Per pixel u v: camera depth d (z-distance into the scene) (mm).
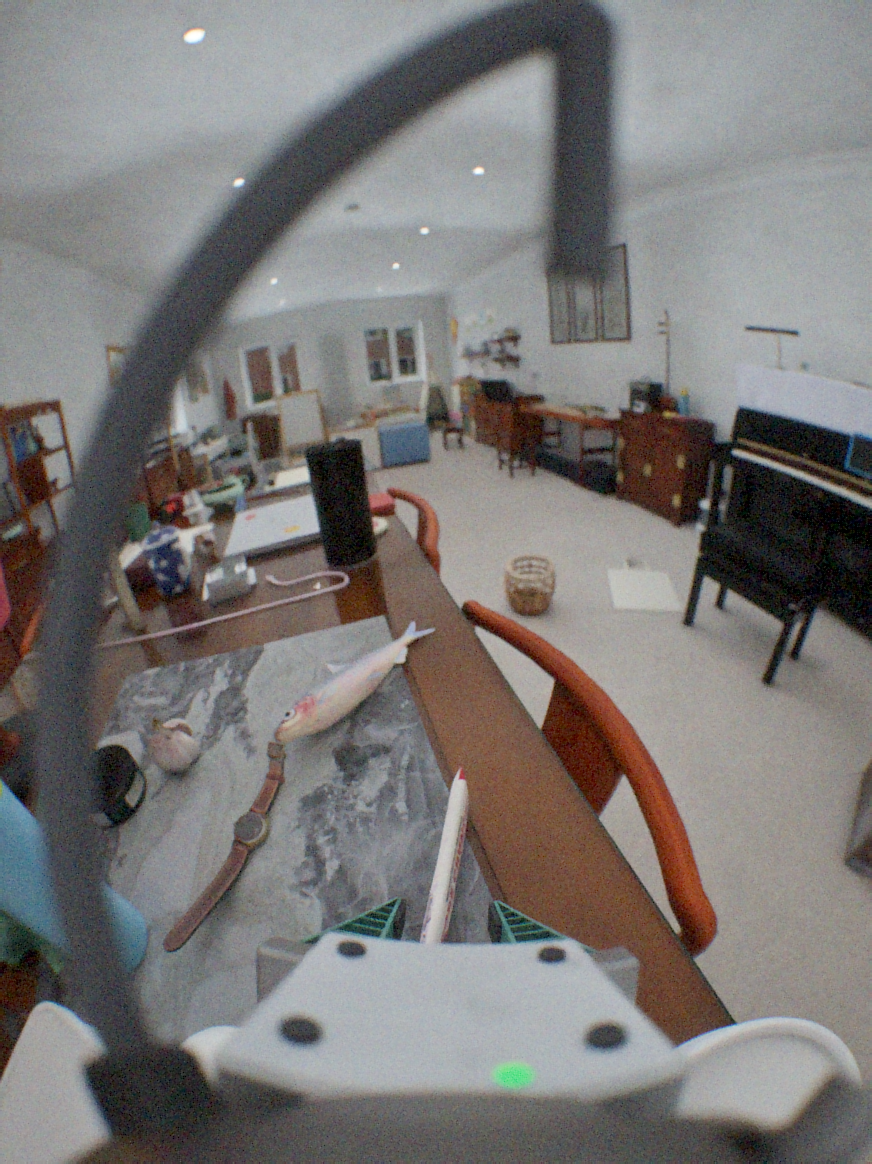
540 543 2714
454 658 479
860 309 1115
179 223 1833
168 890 220
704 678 1450
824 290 1287
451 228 3214
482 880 243
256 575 729
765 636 1594
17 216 736
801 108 507
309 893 236
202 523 1081
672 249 2246
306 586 672
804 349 1594
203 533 820
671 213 2078
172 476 3152
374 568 706
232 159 1323
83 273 1787
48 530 1747
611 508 3206
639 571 2241
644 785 306
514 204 2615
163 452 3110
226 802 304
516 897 234
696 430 2458
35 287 1327
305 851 268
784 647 1237
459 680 445
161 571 640
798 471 1538
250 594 664
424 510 969
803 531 1717
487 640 1856
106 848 239
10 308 1135
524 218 2950
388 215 2724
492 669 456
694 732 1232
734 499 2186
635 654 1649
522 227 3209
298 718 352
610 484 3447
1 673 921
